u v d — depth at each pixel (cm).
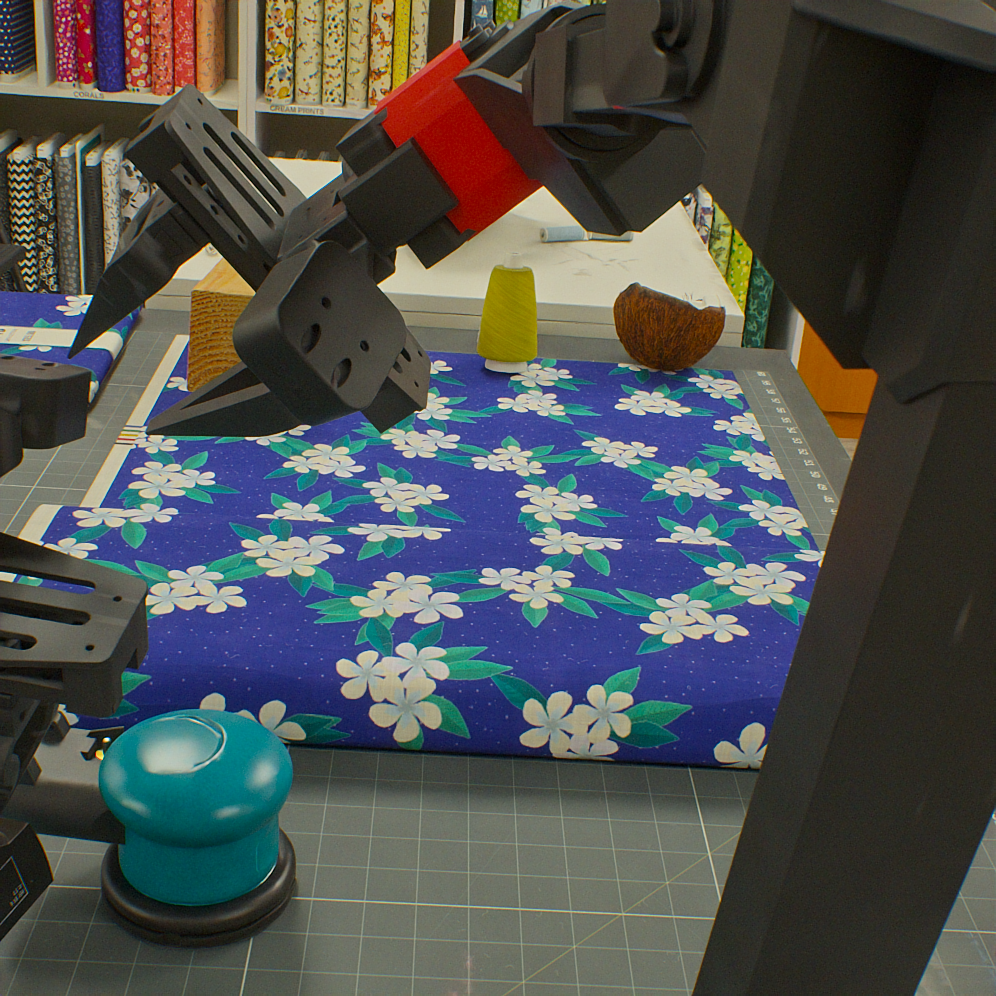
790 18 21.1
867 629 25.3
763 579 96.8
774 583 96.4
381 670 83.3
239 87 338.3
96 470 117.4
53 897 71.7
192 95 56.7
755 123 22.4
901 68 21.6
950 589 25.1
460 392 139.1
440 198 53.8
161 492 114.3
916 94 21.9
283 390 50.4
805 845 28.4
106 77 336.5
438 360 146.9
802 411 141.6
